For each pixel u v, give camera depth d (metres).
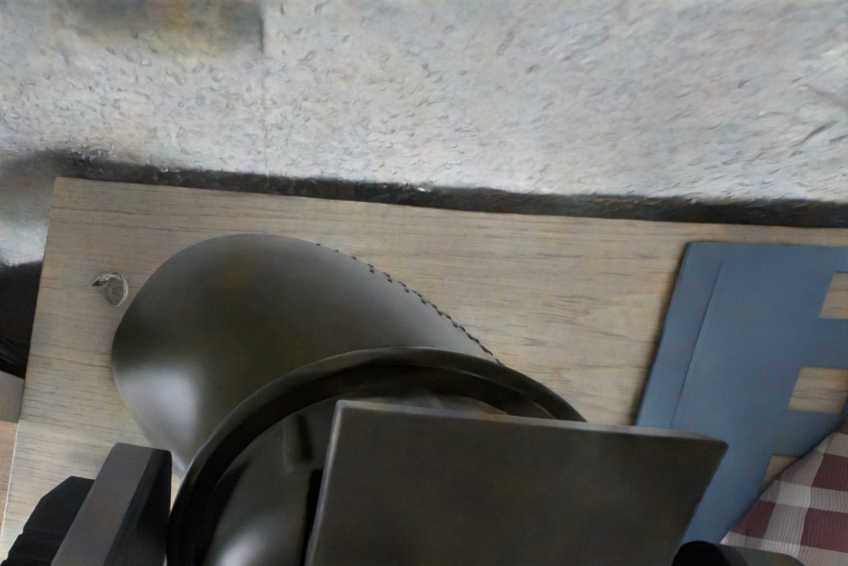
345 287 0.105
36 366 0.426
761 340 0.328
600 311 0.346
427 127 0.309
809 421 0.327
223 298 0.107
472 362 0.066
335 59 0.272
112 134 0.370
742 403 0.333
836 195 0.318
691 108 0.270
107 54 0.297
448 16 0.240
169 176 0.412
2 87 0.342
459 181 0.354
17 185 0.473
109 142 0.381
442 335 0.106
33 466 0.433
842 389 0.325
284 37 0.265
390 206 0.366
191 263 0.120
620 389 0.347
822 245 0.322
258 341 0.101
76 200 0.409
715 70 0.248
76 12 0.273
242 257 0.113
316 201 0.375
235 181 0.402
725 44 0.235
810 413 0.327
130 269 0.405
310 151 0.350
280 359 0.099
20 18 0.284
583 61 0.252
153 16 0.266
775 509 0.329
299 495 0.052
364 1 0.239
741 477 0.336
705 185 0.323
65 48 0.298
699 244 0.331
